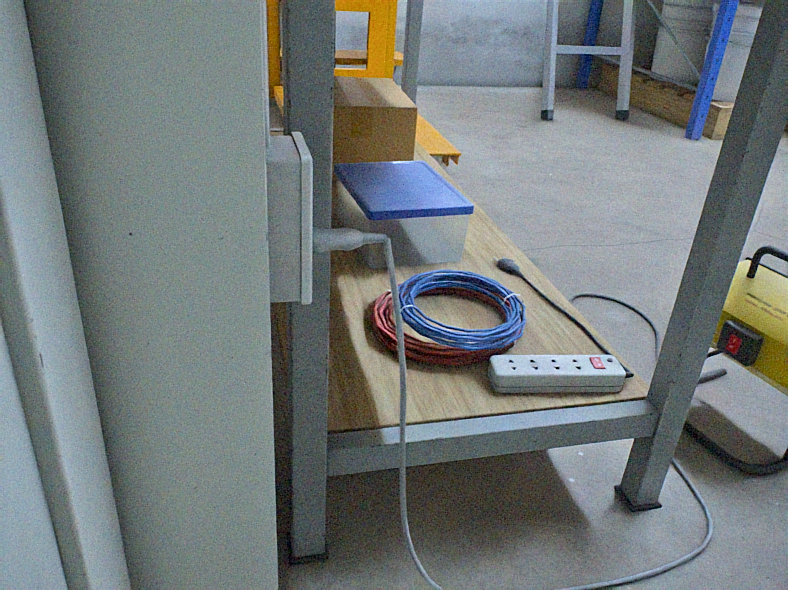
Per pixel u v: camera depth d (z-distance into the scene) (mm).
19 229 298
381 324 988
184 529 520
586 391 907
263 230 419
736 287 1082
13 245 290
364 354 956
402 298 999
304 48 555
